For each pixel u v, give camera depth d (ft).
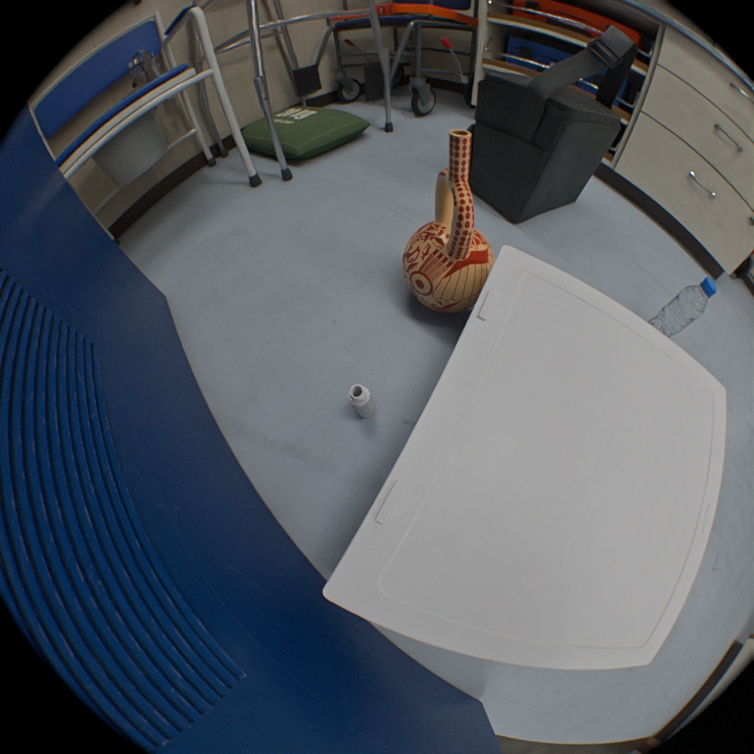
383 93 2.201
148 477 0.582
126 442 0.572
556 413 0.826
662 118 1.051
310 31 1.840
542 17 0.952
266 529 1.016
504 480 0.759
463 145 0.768
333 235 1.878
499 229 1.882
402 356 1.511
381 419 1.389
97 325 0.672
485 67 1.988
